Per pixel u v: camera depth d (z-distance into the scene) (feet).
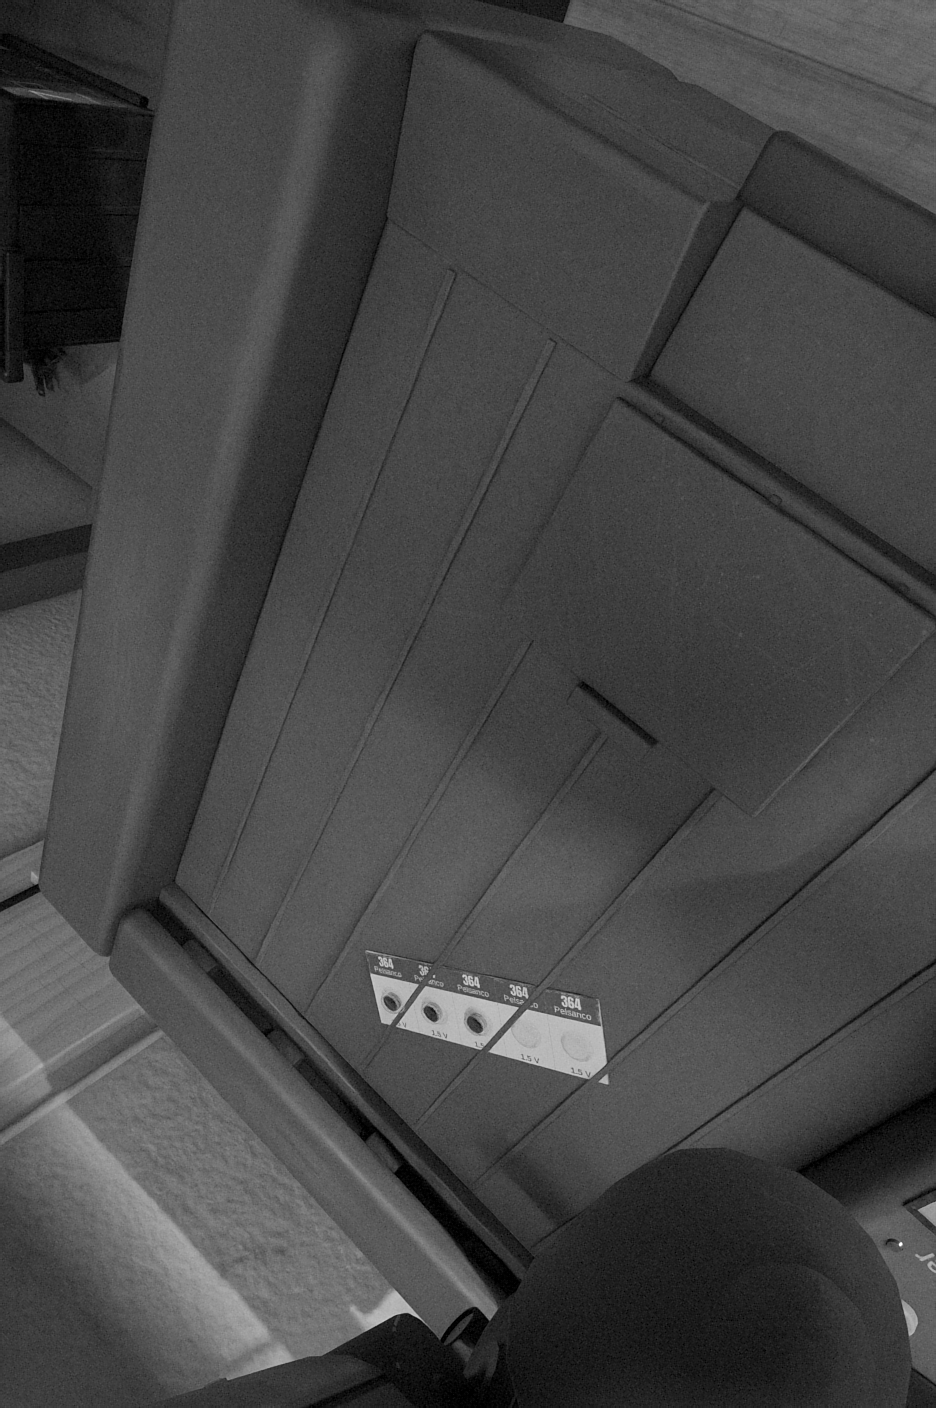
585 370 0.684
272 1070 1.217
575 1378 0.204
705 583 0.679
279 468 0.862
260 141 0.668
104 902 1.299
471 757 0.902
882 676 0.629
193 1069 2.017
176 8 0.669
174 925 1.353
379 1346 0.238
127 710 1.069
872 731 0.660
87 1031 1.943
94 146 2.477
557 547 0.741
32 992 1.972
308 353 0.783
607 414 0.675
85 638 1.064
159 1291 1.703
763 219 0.598
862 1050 0.765
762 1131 0.863
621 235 0.615
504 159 0.642
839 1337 0.178
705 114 0.846
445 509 0.807
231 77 0.662
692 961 0.836
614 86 0.784
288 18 0.620
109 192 2.581
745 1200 0.195
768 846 0.745
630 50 0.970
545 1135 1.057
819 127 0.946
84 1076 1.895
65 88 2.540
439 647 0.872
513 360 0.715
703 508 0.659
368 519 0.864
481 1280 1.129
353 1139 1.191
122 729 1.092
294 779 1.082
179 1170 1.862
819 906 0.738
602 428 0.681
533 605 0.776
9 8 2.799
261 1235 1.816
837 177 0.582
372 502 0.853
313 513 0.903
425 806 0.967
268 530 0.917
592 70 0.801
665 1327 0.185
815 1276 0.184
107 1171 1.825
